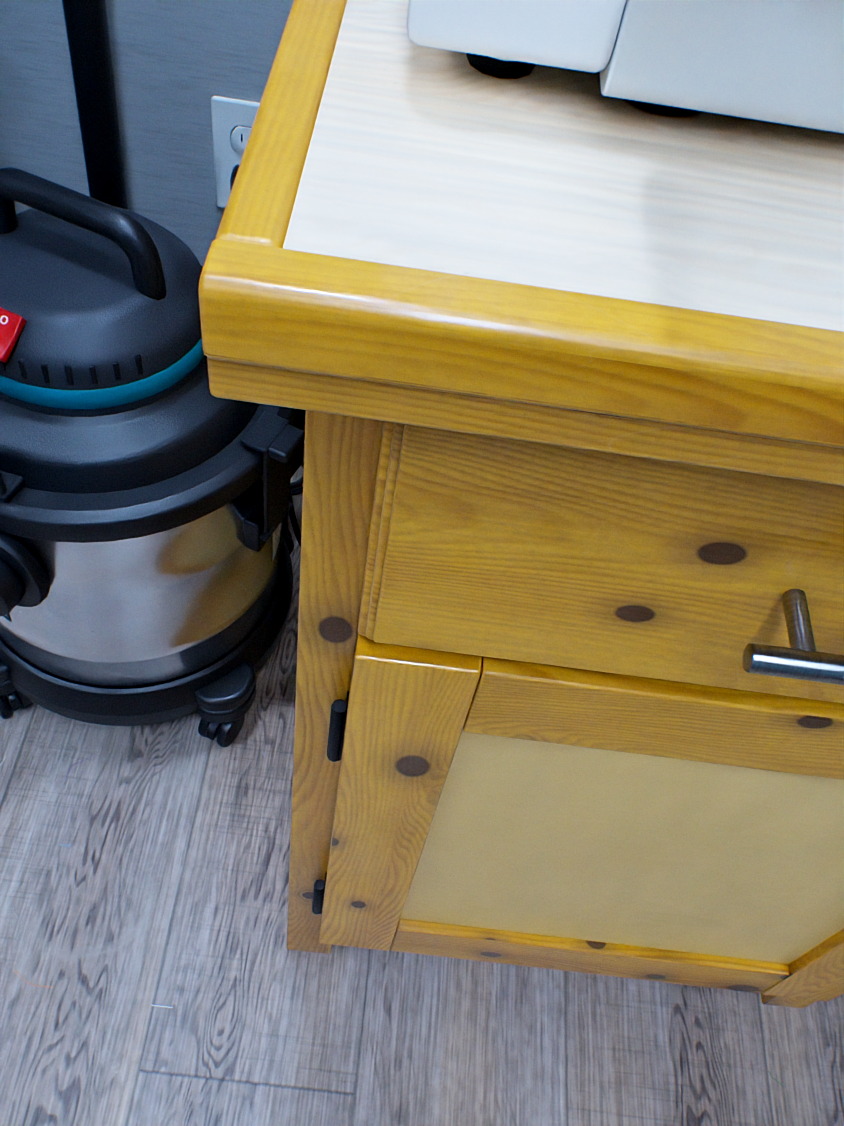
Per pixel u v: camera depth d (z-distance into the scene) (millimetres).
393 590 396
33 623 832
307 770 585
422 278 245
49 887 895
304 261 244
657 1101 850
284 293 237
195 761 982
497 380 251
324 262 244
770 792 533
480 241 257
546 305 245
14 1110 791
